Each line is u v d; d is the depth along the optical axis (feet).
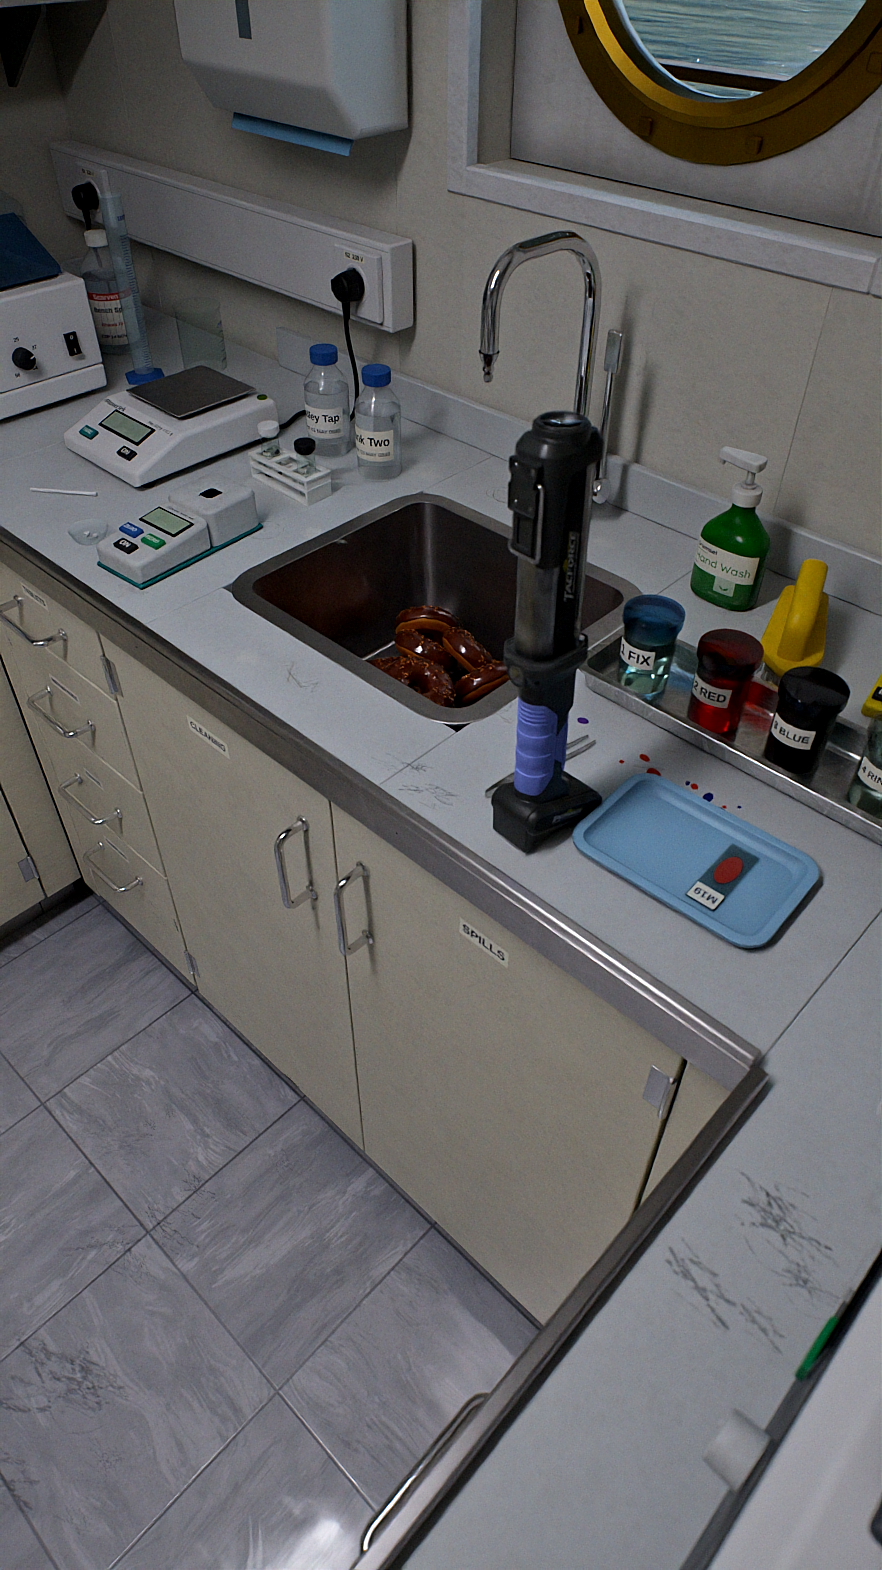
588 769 2.993
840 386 3.367
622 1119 2.885
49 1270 4.753
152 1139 5.233
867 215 3.305
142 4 4.766
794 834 2.801
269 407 4.501
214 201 4.838
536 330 4.116
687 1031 2.338
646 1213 1.975
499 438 4.452
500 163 4.064
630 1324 1.869
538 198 3.788
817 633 3.301
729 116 3.386
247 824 3.764
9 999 5.860
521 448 2.075
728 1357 1.830
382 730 3.118
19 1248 4.826
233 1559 3.963
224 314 5.522
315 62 3.650
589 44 3.641
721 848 2.746
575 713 3.186
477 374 4.458
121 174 5.243
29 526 4.031
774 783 2.907
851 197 3.312
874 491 3.465
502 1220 3.983
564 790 2.719
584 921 2.568
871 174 3.238
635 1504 1.668
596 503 4.210
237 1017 5.212
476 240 4.101
